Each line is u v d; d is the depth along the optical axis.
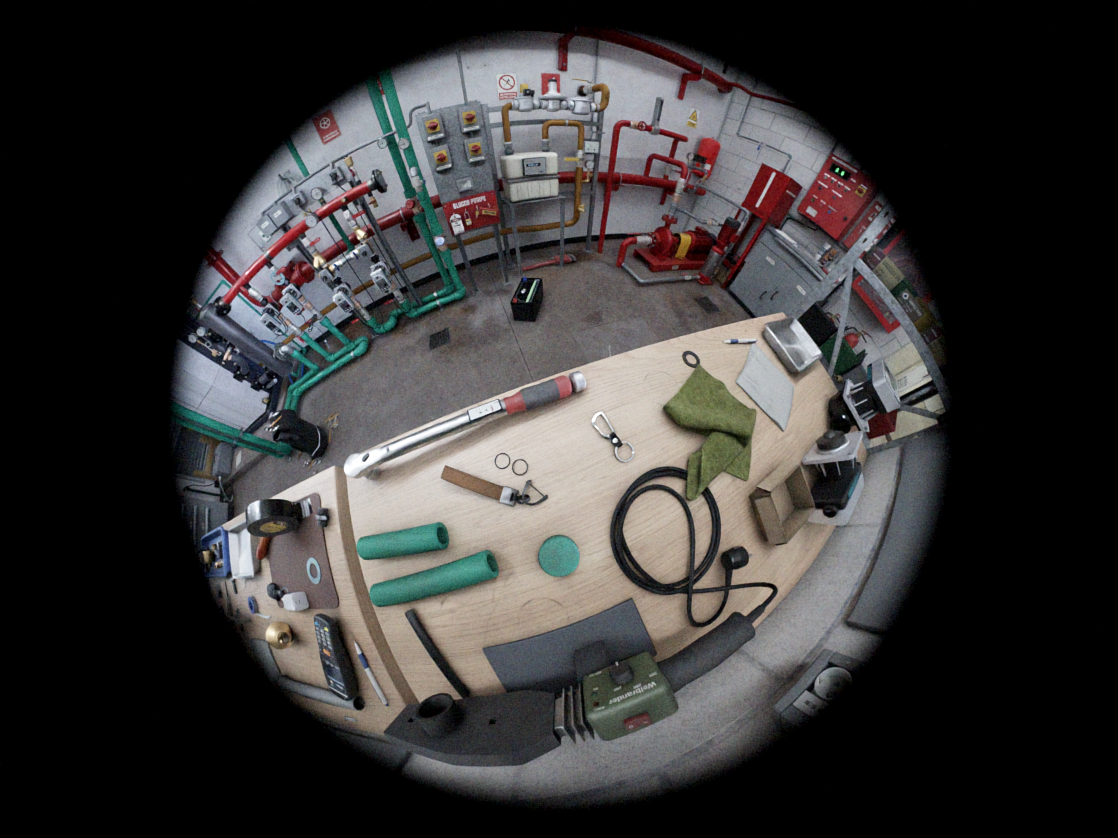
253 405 0.926
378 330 1.465
